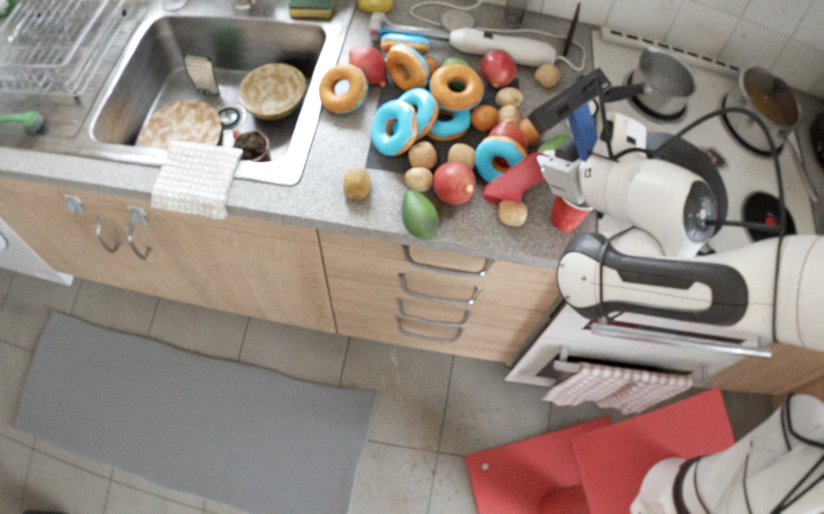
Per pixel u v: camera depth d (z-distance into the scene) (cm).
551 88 114.5
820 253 42.5
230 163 103.5
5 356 177.6
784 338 46.5
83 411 170.8
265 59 132.4
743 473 62.4
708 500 72.9
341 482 165.3
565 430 172.2
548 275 112.2
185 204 101.5
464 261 113.4
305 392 176.8
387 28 115.4
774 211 103.4
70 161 105.3
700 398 101.0
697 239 60.1
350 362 182.3
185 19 123.8
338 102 106.7
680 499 80.3
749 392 177.6
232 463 166.7
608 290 60.8
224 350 182.7
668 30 118.9
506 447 170.1
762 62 117.2
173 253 138.1
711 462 75.8
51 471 161.5
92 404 172.1
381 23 114.0
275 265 132.4
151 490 161.9
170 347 181.3
